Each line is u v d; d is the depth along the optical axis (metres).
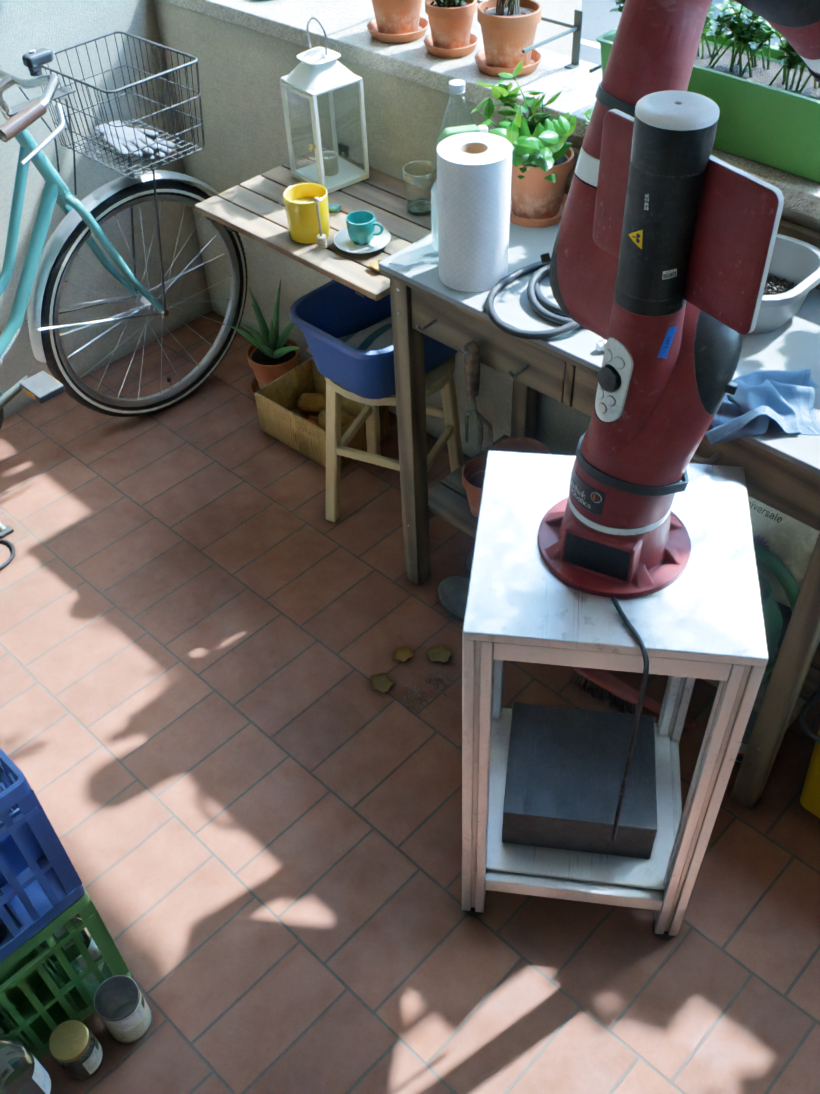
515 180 1.947
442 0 2.183
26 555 2.618
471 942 1.873
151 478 2.814
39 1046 1.732
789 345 1.685
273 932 1.899
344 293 2.382
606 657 1.345
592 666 1.362
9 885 1.625
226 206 2.331
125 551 2.617
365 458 2.481
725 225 1.056
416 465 2.235
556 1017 1.775
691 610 1.361
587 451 1.311
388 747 2.173
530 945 1.866
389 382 2.250
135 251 3.080
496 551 1.450
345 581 2.516
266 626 2.422
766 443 1.512
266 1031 1.775
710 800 1.537
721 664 1.322
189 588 2.518
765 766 1.936
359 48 2.287
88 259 2.977
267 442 2.909
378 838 2.025
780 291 1.745
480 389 2.648
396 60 2.230
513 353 1.827
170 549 2.616
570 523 1.383
